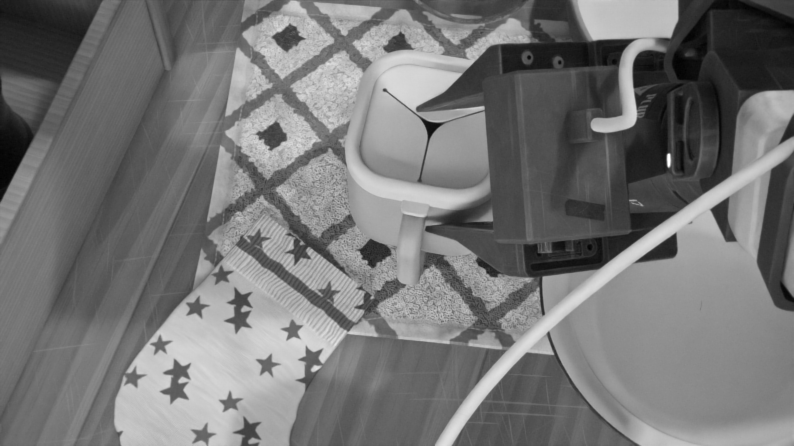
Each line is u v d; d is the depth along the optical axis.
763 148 0.480
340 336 0.777
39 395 0.771
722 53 0.529
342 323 0.780
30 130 0.797
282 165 0.823
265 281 0.790
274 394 0.767
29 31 0.852
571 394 0.768
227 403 0.765
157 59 0.836
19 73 0.840
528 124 0.558
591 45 0.698
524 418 0.763
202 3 0.876
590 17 0.849
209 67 0.857
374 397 0.768
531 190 0.559
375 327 0.781
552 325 0.485
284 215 0.810
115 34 0.761
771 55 0.526
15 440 0.760
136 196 0.821
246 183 0.819
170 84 0.852
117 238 0.810
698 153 0.527
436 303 0.786
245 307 0.784
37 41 0.849
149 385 0.770
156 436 0.758
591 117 0.548
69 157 0.749
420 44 0.857
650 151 0.607
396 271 0.795
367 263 0.797
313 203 0.813
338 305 0.784
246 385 0.770
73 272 0.801
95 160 0.787
